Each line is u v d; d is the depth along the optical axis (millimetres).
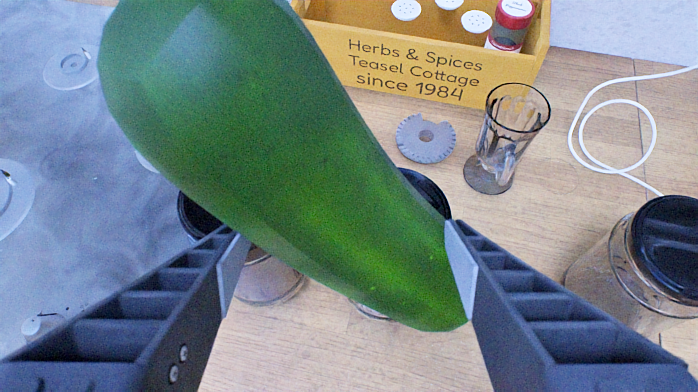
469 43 640
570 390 68
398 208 128
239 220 106
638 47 630
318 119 97
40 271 491
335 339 458
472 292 115
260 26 82
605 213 523
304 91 91
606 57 642
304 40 92
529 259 497
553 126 584
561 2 599
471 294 115
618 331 85
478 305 112
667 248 330
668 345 452
